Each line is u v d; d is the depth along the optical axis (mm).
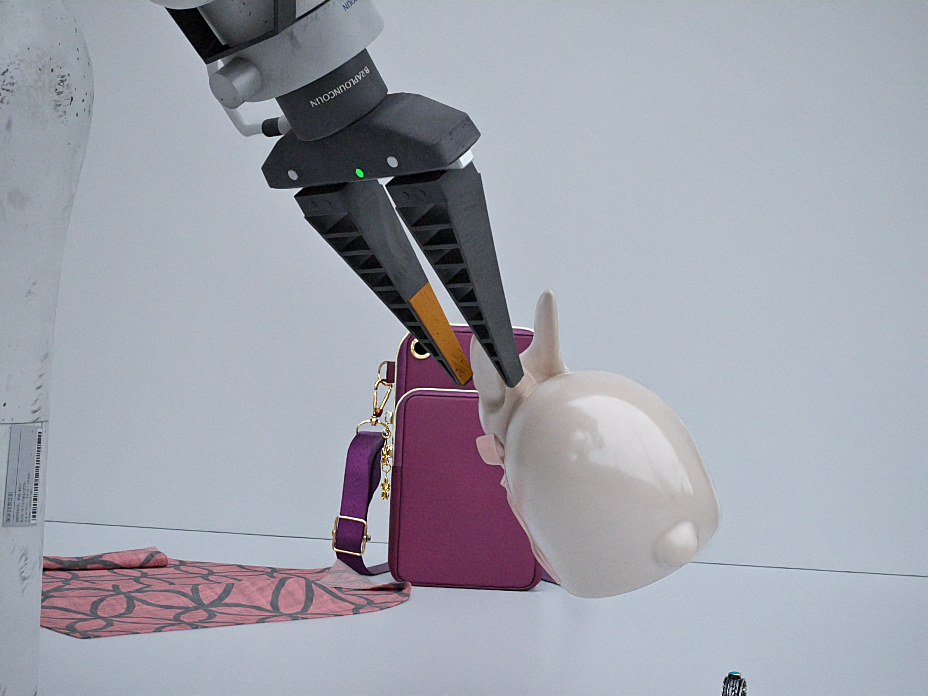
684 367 1667
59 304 1748
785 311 1655
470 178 788
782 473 1654
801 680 1079
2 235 563
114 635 1117
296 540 1691
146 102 1737
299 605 1253
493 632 1206
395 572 1412
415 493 1410
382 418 1705
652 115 1671
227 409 1725
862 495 1645
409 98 785
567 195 1682
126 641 1101
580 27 1681
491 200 1691
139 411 1736
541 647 1155
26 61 559
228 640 1124
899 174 1641
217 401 1726
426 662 1081
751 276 1659
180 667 1025
